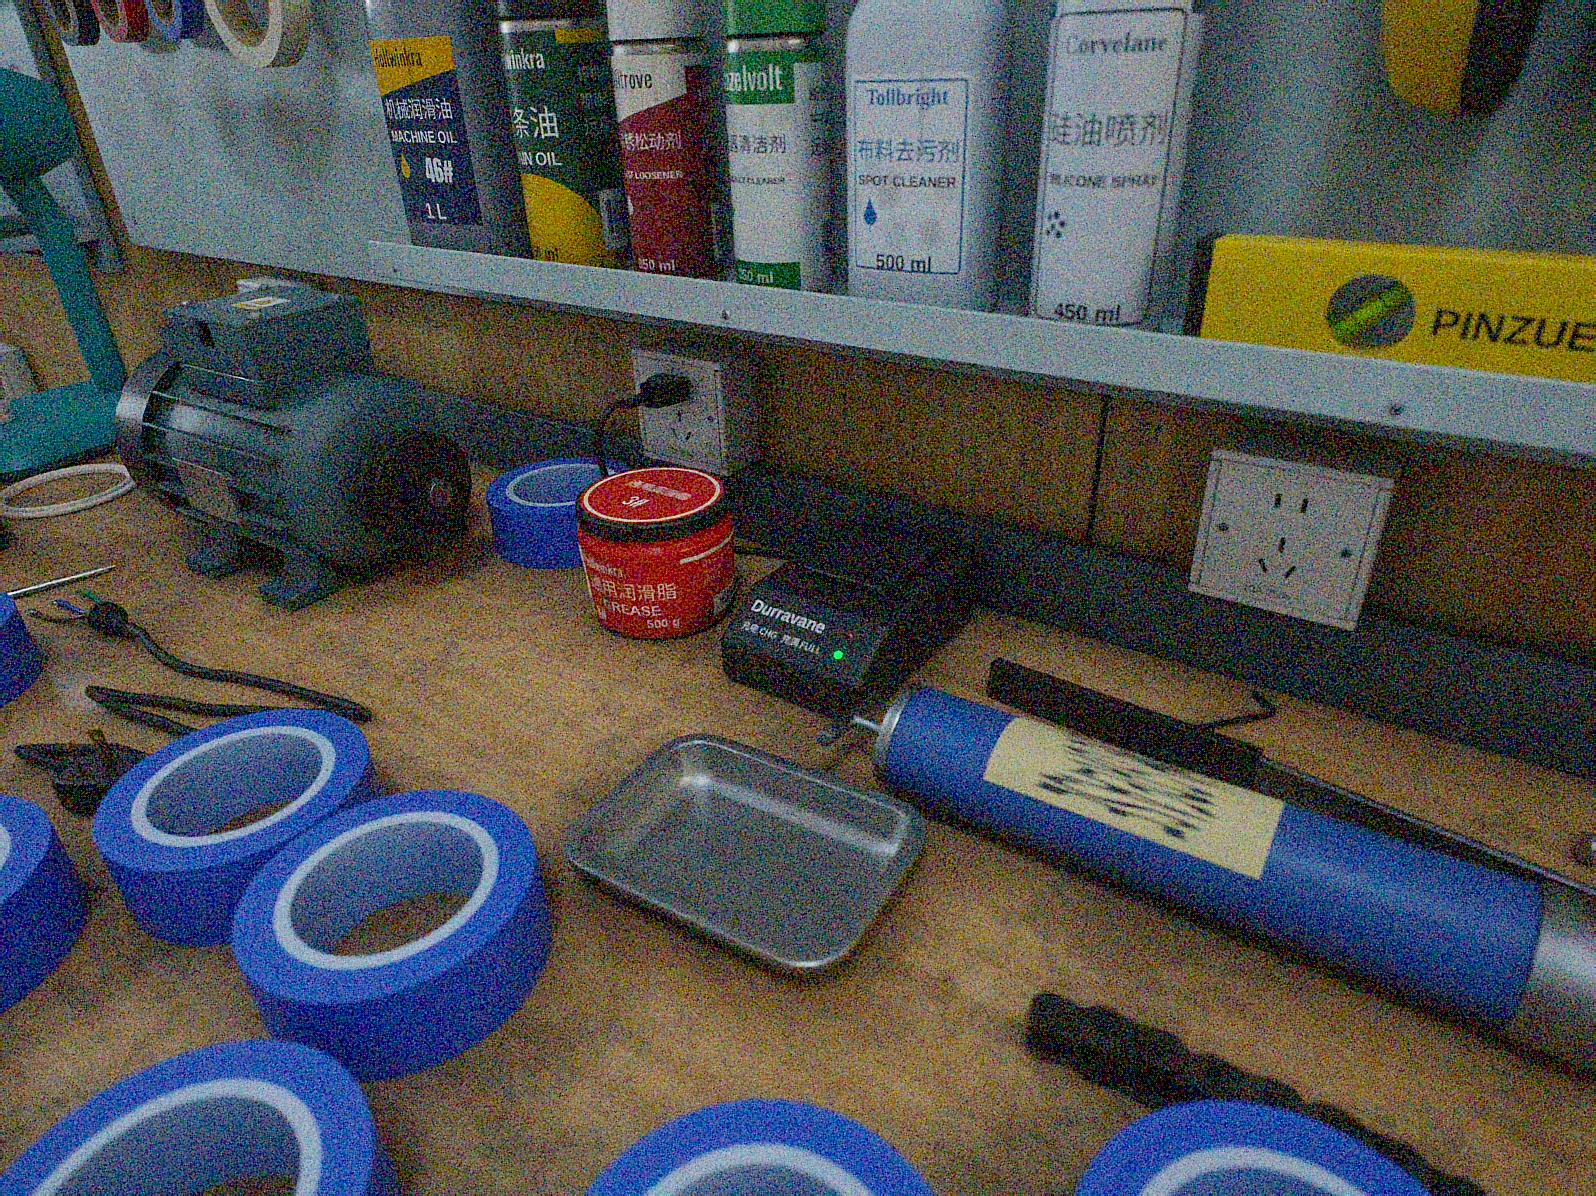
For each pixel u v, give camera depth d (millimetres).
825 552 636
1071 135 448
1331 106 452
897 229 524
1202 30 433
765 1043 392
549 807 519
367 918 456
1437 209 446
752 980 419
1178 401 547
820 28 533
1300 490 509
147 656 666
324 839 437
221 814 514
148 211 1123
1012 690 577
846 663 562
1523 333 390
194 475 708
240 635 687
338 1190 301
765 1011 405
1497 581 513
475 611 704
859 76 502
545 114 626
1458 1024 388
